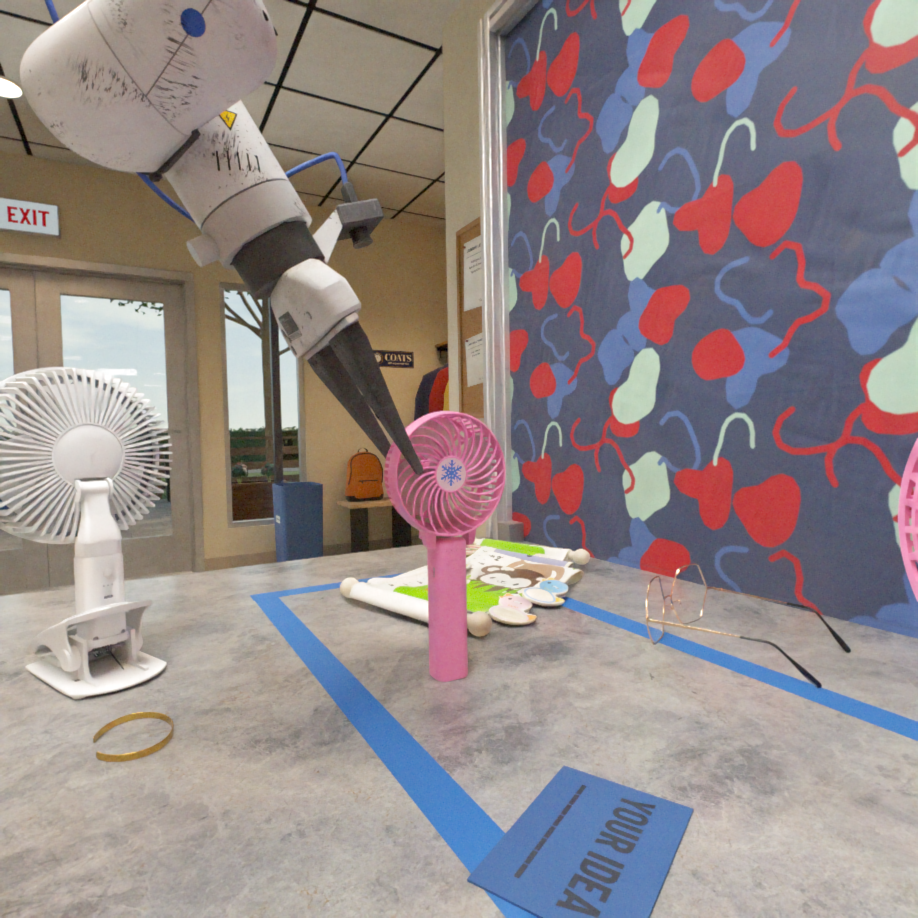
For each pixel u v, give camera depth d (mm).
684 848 286
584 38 929
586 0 922
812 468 644
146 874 276
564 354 1000
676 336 796
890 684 464
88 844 297
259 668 522
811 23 627
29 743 399
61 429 495
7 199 3512
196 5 300
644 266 840
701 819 307
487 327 1142
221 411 4175
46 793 342
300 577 861
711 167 739
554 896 256
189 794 338
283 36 2571
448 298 2569
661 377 821
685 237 777
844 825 301
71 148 331
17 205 3536
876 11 574
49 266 3651
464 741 390
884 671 489
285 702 453
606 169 898
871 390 590
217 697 465
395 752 378
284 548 4040
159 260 3957
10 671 526
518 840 292
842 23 601
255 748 387
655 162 816
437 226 4940
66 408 503
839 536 622
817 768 351
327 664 527
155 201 3935
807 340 644
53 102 310
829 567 632
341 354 420
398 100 3077
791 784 336
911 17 549
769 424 685
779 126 662
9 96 2967
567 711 430
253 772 359
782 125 659
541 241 1043
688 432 785
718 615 646
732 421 727
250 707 446
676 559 810
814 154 630
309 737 400
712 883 264
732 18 707
